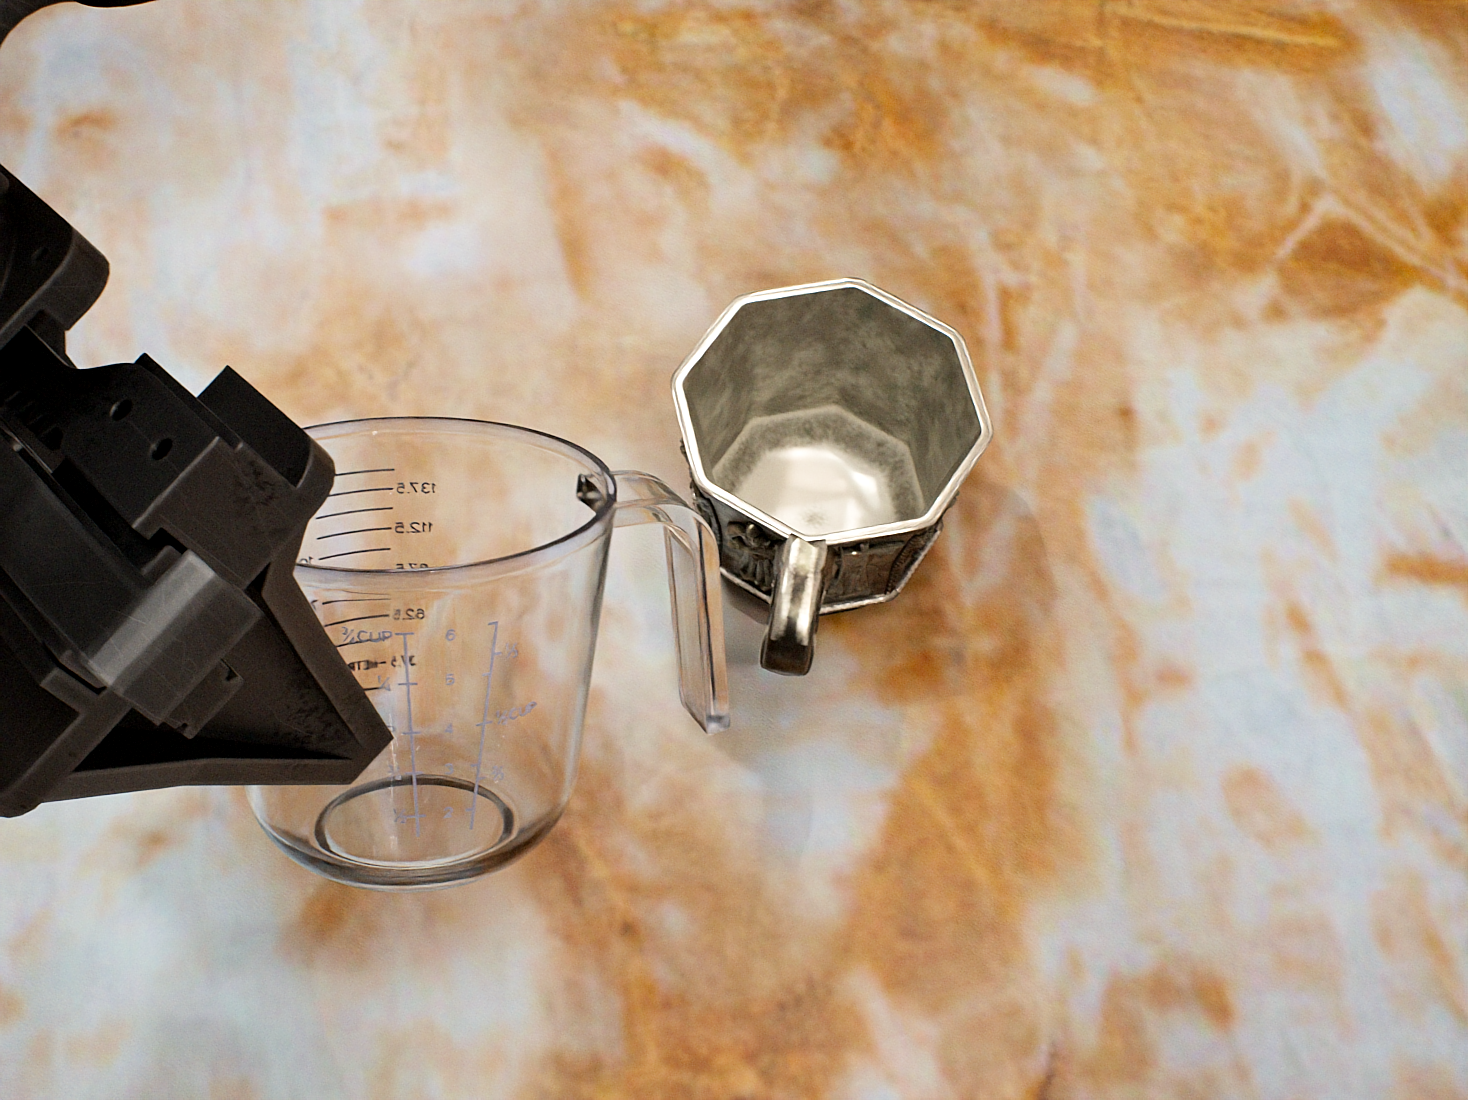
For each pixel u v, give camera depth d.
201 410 0.269
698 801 0.463
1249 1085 0.438
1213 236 0.538
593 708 0.472
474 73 0.555
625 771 0.466
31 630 0.266
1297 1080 0.439
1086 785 0.468
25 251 0.281
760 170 0.543
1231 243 0.538
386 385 0.510
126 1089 0.430
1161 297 0.529
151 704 0.241
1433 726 0.477
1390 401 0.517
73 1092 0.429
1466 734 0.476
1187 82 0.562
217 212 0.532
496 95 0.552
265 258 0.526
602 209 0.536
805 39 0.564
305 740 0.334
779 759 0.468
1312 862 0.461
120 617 0.239
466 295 0.522
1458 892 0.459
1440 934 0.454
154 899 0.449
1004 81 0.560
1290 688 0.480
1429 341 0.526
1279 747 0.473
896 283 0.528
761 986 0.444
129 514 0.259
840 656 0.480
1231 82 0.562
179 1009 0.438
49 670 0.260
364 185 0.537
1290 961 0.450
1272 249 0.537
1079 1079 0.437
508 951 0.446
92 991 0.439
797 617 0.425
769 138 0.548
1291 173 0.549
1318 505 0.503
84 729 0.266
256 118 0.546
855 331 0.469
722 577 0.489
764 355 0.471
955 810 0.464
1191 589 0.491
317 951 0.445
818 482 0.492
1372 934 0.454
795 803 0.464
